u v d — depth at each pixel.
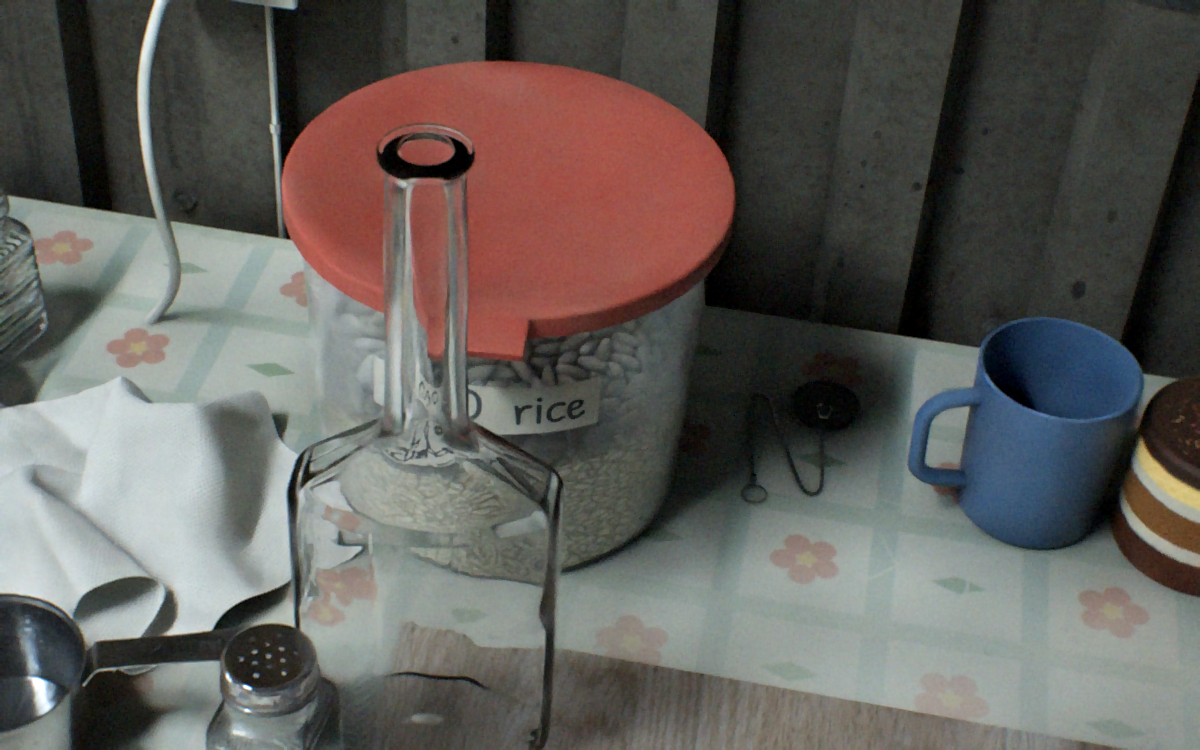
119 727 0.862
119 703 0.873
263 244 1.142
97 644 0.832
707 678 0.898
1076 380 0.991
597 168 0.916
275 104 1.114
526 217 0.882
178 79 1.149
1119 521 0.977
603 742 0.866
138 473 0.941
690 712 0.882
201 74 1.117
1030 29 1.026
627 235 0.876
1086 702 0.902
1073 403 0.999
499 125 0.940
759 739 0.872
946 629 0.933
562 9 1.071
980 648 0.925
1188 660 0.926
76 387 1.036
